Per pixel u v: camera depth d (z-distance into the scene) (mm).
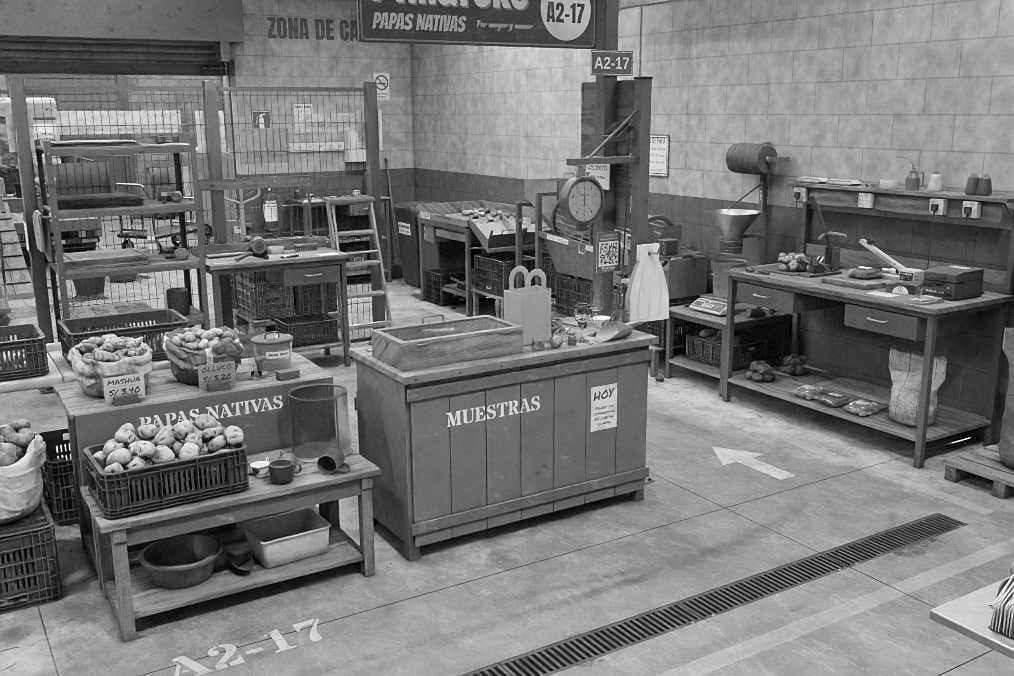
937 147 5543
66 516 4498
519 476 4295
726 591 3843
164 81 17182
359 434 4414
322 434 4220
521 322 4324
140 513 3476
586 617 3652
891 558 4111
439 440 4042
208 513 3576
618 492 4620
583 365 4344
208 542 3882
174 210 6366
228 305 7178
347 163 10782
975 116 5325
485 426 4151
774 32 6447
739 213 6670
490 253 8843
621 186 4935
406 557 4133
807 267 6191
